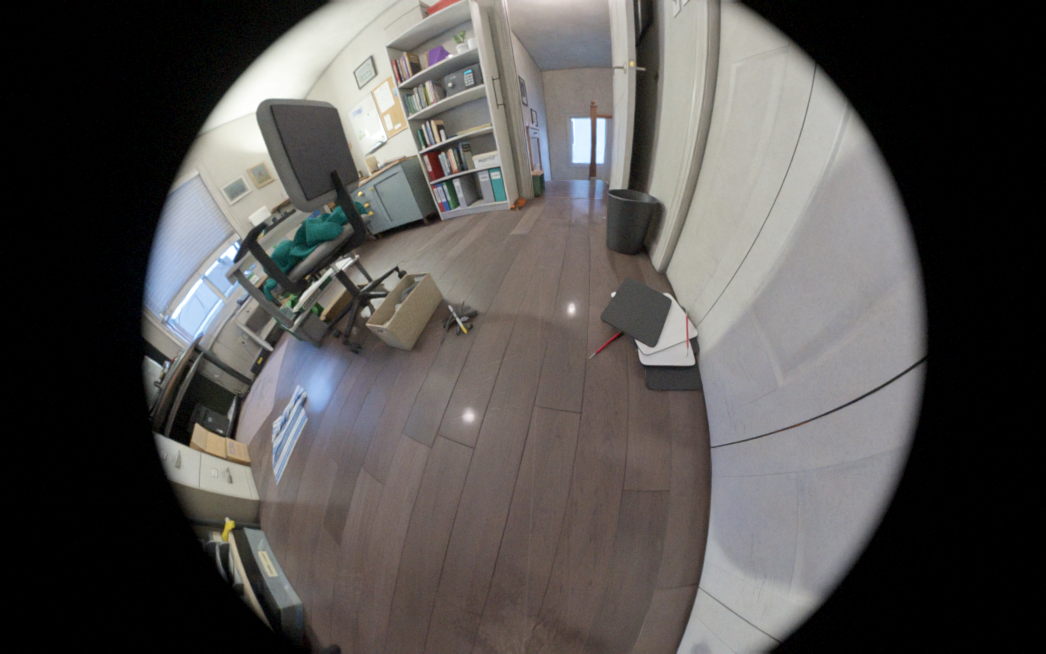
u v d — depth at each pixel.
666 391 0.451
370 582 0.161
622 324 0.522
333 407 0.517
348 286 0.675
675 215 0.537
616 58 0.370
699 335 0.472
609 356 0.541
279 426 0.433
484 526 0.309
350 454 0.408
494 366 0.567
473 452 0.422
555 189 1.853
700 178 0.370
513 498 0.349
